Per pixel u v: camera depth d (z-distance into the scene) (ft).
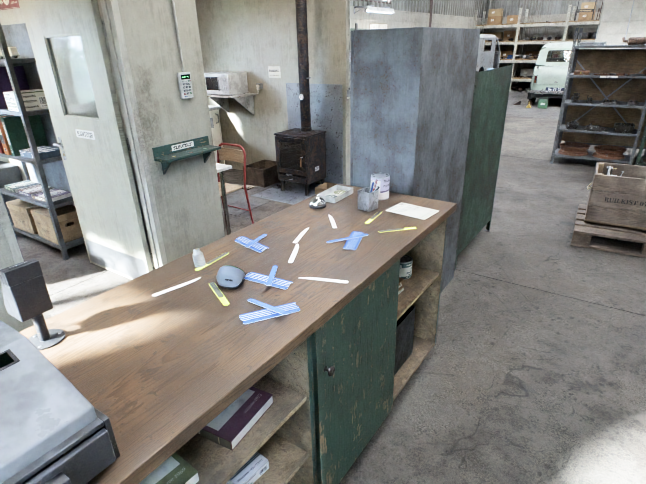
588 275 11.455
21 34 11.889
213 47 20.136
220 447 4.239
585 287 10.911
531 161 22.156
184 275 5.250
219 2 19.059
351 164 8.526
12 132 12.270
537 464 6.417
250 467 4.873
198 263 5.387
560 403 7.475
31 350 2.928
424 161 8.134
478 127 10.879
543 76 38.722
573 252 12.697
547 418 7.187
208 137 11.307
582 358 8.507
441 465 6.439
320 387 4.833
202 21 19.953
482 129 11.200
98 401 3.406
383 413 6.726
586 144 21.600
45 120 12.810
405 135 7.696
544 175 19.854
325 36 16.877
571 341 8.989
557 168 20.862
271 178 19.379
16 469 2.426
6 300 3.927
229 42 19.528
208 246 5.993
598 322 9.564
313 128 18.553
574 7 48.279
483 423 7.124
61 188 13.754
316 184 19.360
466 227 11.946
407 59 7.210
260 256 5.673
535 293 10.709
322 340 4.640
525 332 9.300
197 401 3.382
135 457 2.932
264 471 4.951
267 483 4.838
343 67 16.920
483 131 11.313
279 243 6.029
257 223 6.723
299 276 5.161
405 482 6.204
